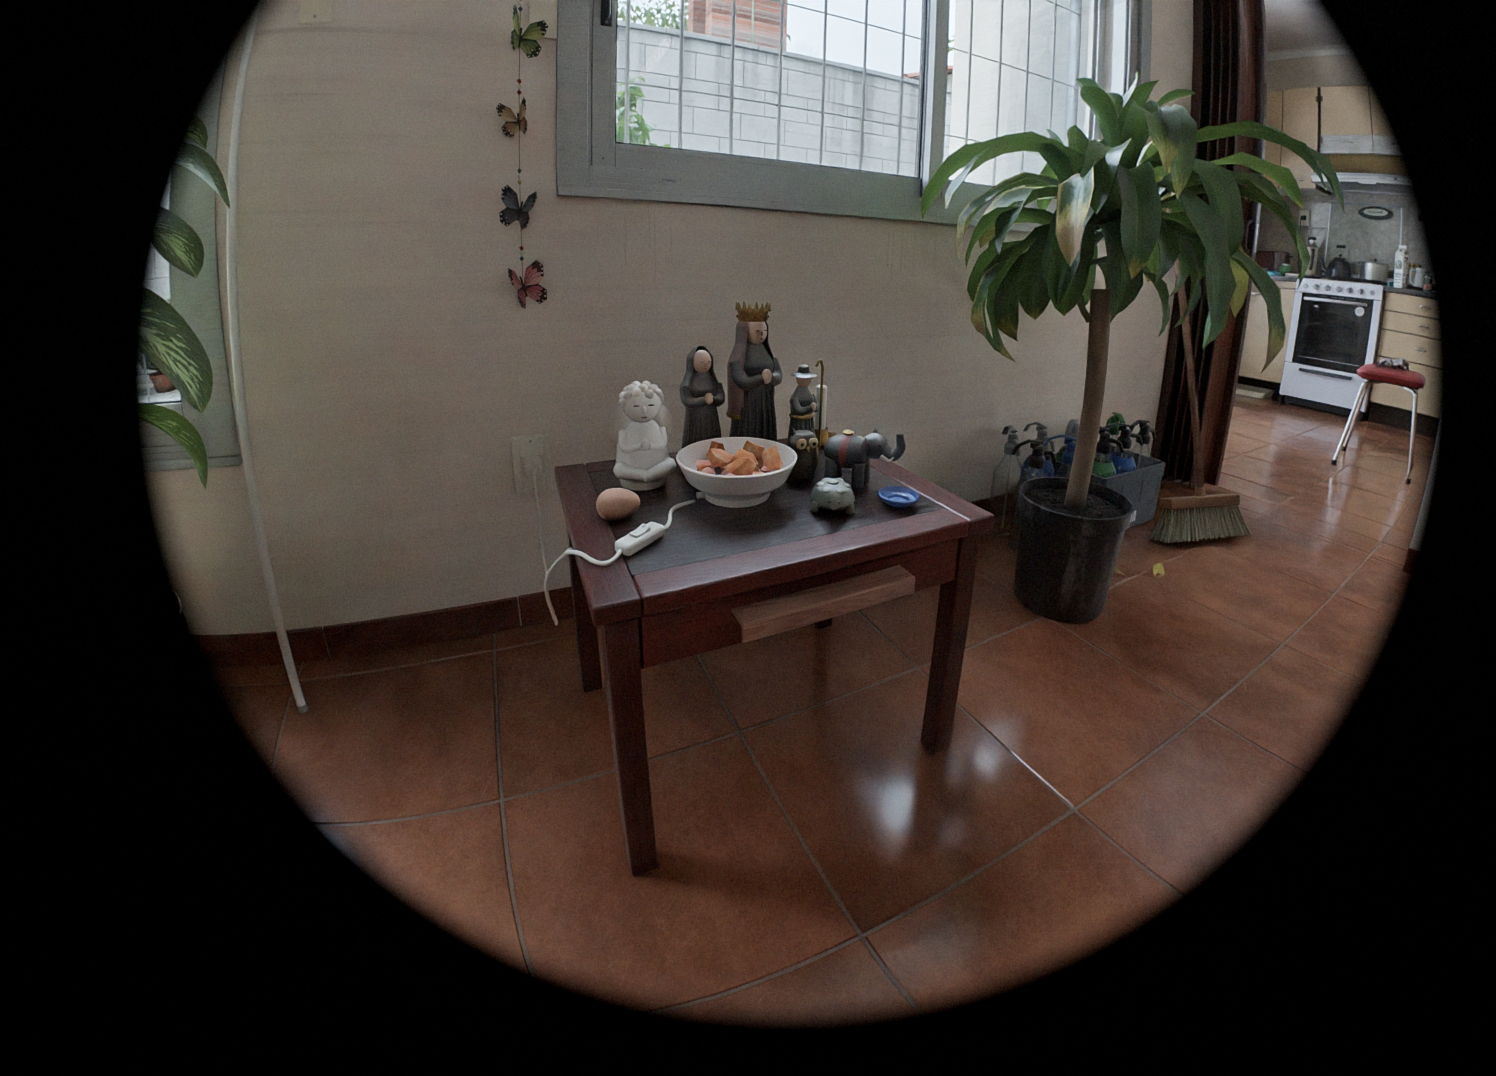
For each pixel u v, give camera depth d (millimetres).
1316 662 1012
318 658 972
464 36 914
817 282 1328
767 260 1260
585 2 986
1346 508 1794
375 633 1017
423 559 1049
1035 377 1741
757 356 938
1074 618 1217
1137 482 1665
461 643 1086
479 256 1001
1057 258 989
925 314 1494
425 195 940
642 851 647
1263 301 3601
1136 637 1161
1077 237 906
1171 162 803
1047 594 1230
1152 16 1712
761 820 747
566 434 1134
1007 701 987
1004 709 967
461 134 946
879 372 1462
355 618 1005
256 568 906
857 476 870
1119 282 979
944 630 833
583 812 740
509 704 936
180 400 816
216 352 822
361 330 933
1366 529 1611
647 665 605
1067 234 924
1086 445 1225
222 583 877
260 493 895
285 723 798
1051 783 802
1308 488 2006
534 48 944
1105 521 1146
